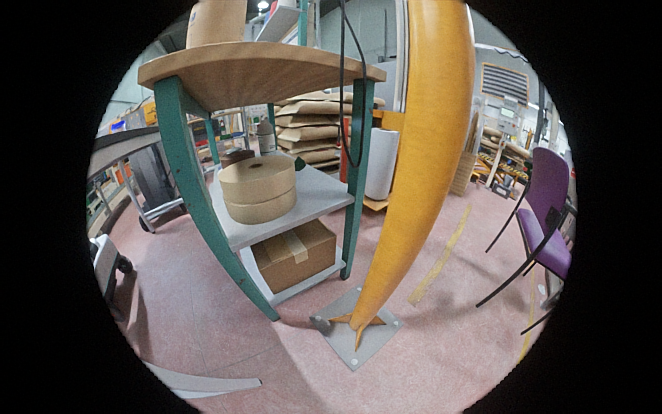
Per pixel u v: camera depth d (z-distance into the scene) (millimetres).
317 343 481
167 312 431
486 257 775
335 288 708
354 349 451
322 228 583
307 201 441
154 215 919
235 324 502
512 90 1272
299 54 172
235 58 128
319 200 446
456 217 1192
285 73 242
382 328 519
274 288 497
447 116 107
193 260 755
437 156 131
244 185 298
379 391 299
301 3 288
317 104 1245
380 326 527
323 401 276
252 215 334
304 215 386
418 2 51
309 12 3074
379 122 1088
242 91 346
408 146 152
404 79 798
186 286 596
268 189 326
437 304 584
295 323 550
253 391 272
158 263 661
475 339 375
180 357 277
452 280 684
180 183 175
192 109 238
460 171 1434
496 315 428
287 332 512
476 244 893
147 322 322
